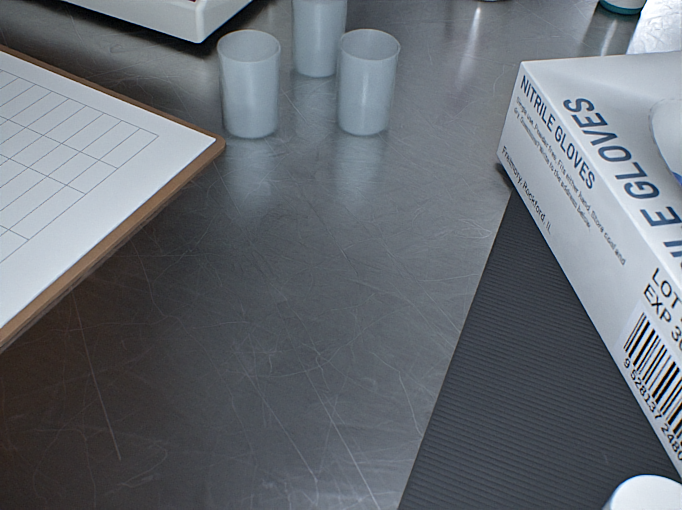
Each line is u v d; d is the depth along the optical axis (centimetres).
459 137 43.1
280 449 28.4
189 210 37.4
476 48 50.2
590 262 32.9
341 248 36.2
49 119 41.2
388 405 30.1
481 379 30.9
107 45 47.7
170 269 34.5
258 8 52.3
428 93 46.1
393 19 52.3
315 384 30.6
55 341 31.3
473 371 31.2
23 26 48.7
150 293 33.5
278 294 33.9
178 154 39.8
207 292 33.7
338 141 42.1
